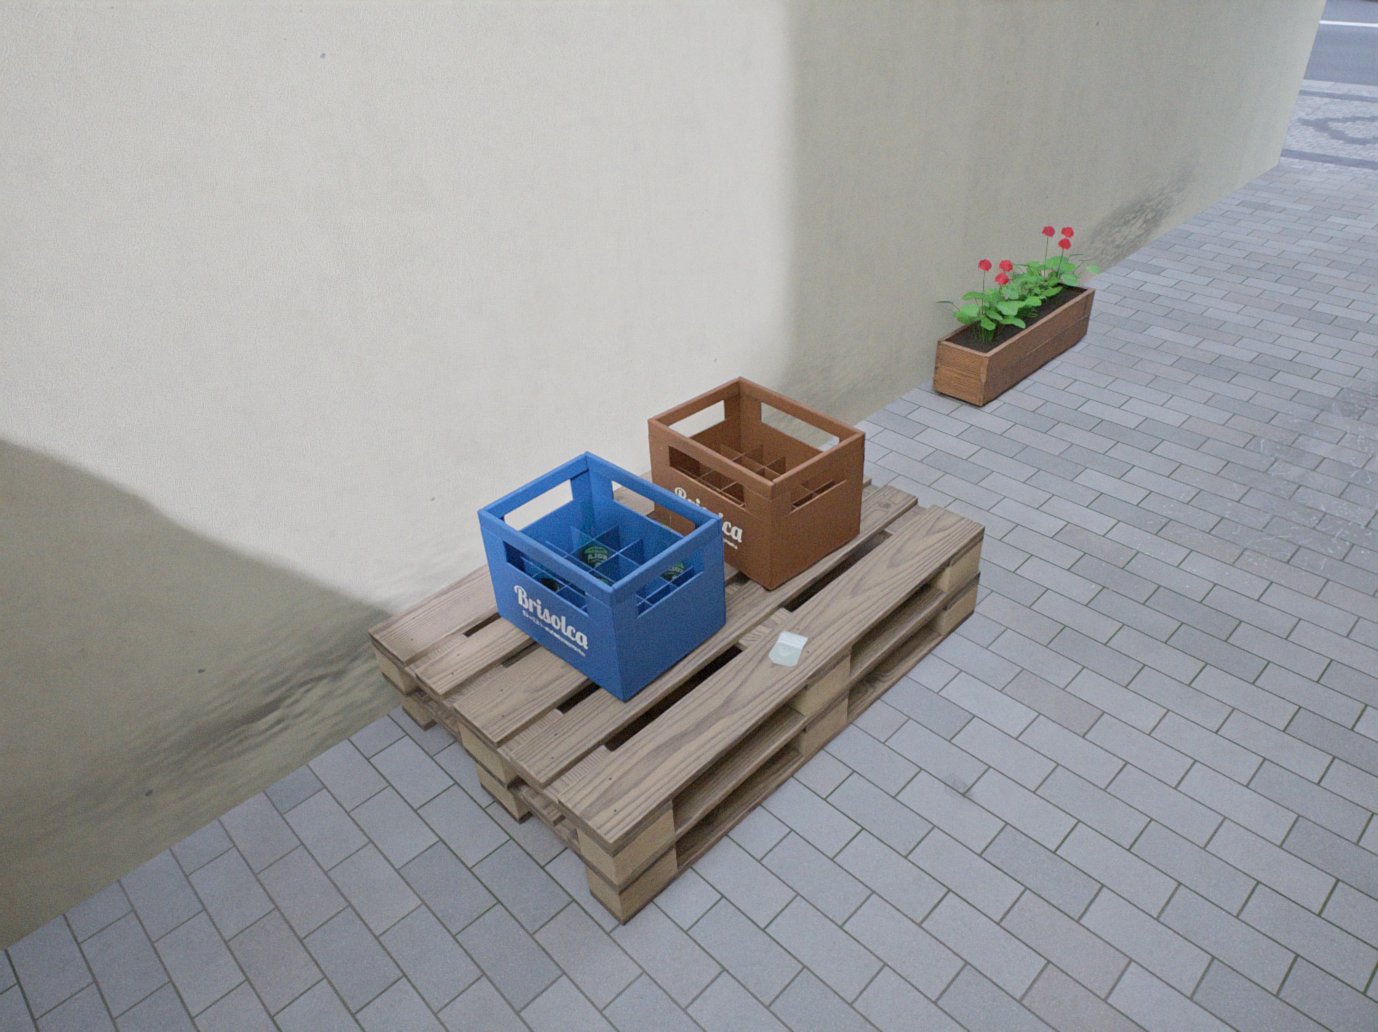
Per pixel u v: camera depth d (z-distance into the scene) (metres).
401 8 1.653
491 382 2.099
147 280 1.537
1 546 1.537
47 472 1.542
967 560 2.264
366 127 1.690
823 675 1.937
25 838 1.753
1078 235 3.911
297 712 2.075
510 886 1.862
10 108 1.331
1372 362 3.420
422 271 1.876
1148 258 4.338
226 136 1.537
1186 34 3.896
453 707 1.877
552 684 1.906
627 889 1.734
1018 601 2.467
